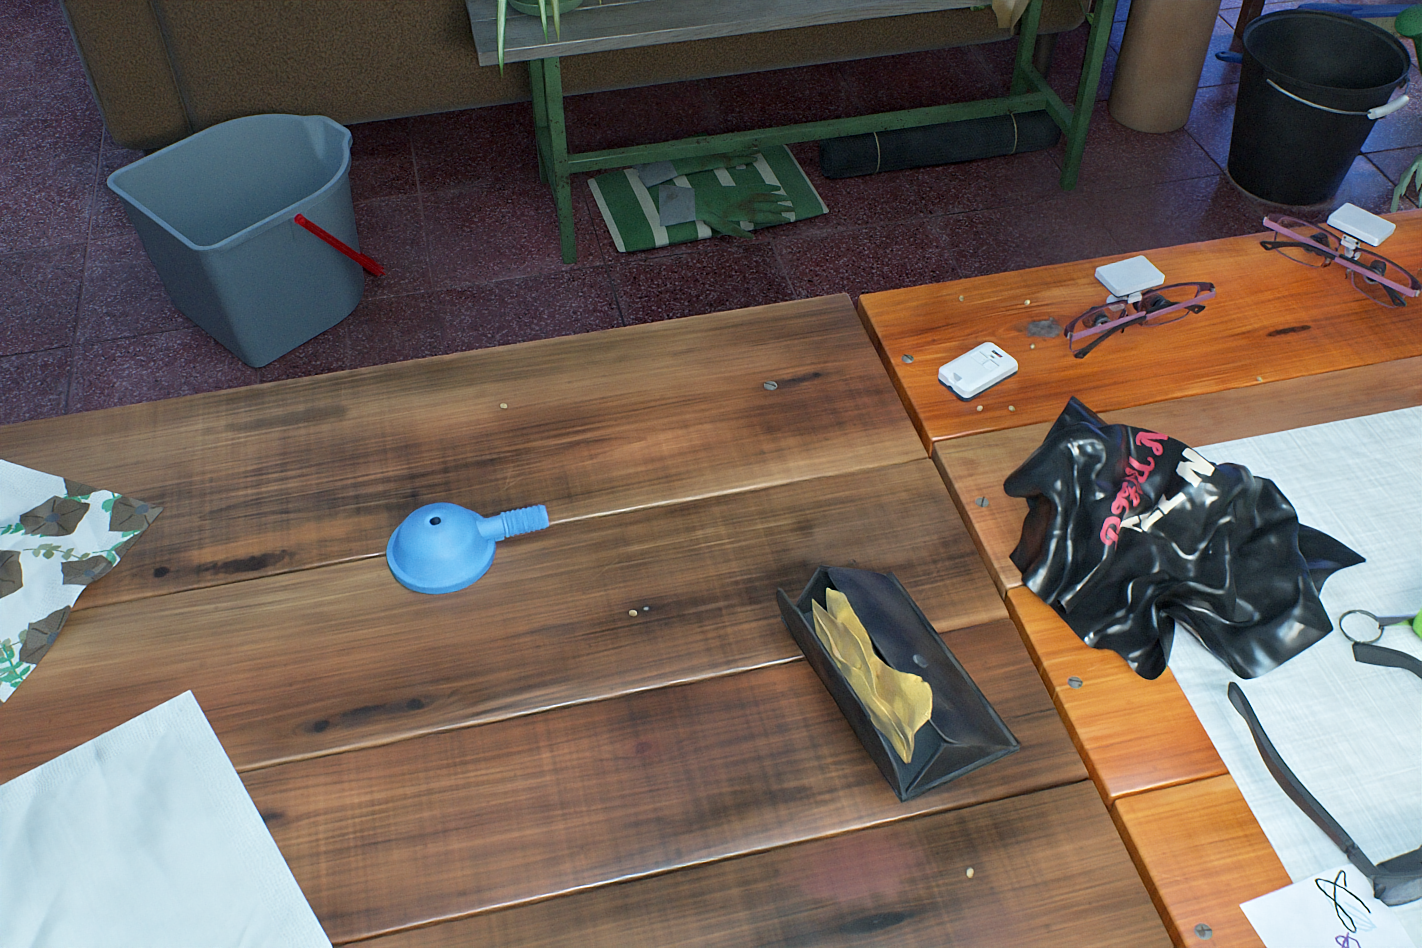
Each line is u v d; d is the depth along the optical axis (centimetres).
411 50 238.4
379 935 76.2
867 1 218.8
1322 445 102.1
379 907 77.1
